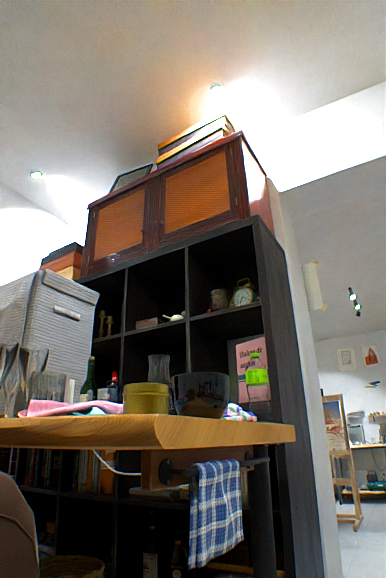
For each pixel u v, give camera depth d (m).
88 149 2.151
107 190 2.521
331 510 1.398
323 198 1.902
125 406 0.532
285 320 1.413
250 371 0.994
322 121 1.857
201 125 1.883
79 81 1.714
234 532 0.552
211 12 1.425
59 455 1.693
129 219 1.876
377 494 5.174
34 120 1.920
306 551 1.045
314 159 1.804
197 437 0.519
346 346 6.212
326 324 5.597
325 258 3.551
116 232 1.894
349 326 5.738
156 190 1.818
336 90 1.790
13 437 0.503
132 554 1.318
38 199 2.577
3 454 1.900
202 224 1.568
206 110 1.914
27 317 1.410
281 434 0.858
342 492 4.995
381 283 4.156
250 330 1.569
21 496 0.379
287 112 1.930
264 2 1.384
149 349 1.742
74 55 1.582
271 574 0.779
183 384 0.667
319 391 1.660
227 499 0.566
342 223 2.971
